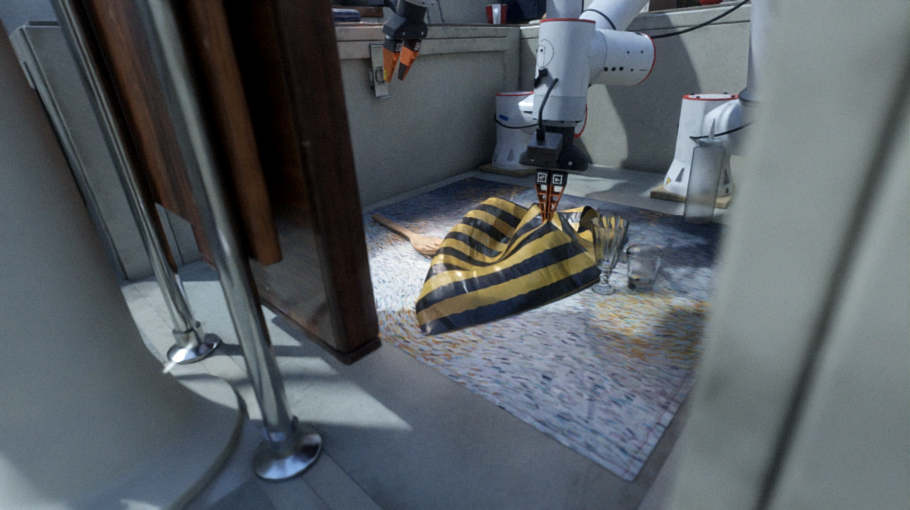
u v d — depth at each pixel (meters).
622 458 0.390
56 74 0.655
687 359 0.507
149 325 0.648
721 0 1.100
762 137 0.077
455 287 0.632
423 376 0.510
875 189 0.071
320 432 0.440
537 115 0.660
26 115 0.304
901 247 0.066
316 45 0.292
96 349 0.351
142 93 0.397
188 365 0.554
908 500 0.076
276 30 0.280
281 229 0.382
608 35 0.636
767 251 0.083
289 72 0.287
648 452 0.394
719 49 1.061
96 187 0.720
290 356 0.558
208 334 0.600
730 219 0.086
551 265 0.665
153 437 0.388
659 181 1.171
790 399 0.089
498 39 1.315
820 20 0.067
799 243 0.079
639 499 0.355
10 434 0.337
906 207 0.064
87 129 0.695
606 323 0.584
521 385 0.485
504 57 1.381
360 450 0.417
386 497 0.370
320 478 0.392
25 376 0.324
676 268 0.714
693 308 0.604
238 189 0.311
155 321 0.657
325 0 0.289
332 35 0.299
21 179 0.300
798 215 0.077
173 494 0.369
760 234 0.082
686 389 0.463
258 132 0.350
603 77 0.658
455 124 1.294
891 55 0.064
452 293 0.626
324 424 0.450
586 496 0.360
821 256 0.077
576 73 0.620
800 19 0.069
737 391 0.095
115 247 0.768
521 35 1.410
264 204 0.318
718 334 0.094
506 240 0.837
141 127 0.440
